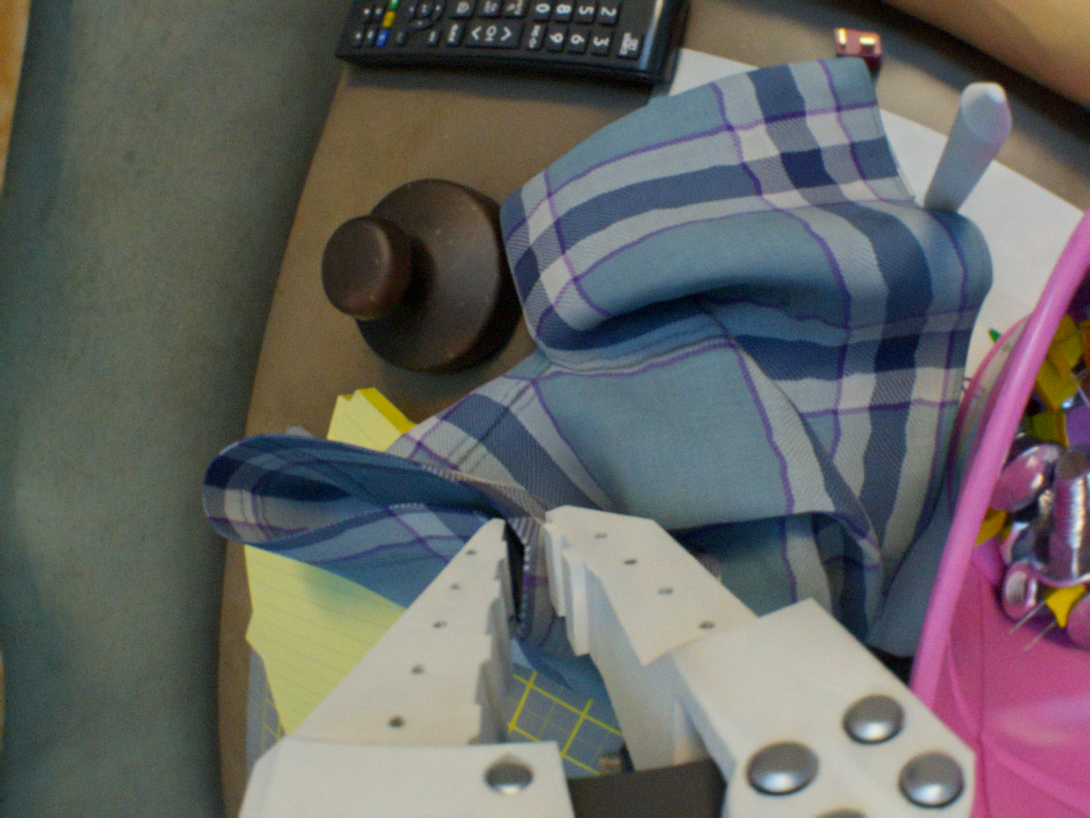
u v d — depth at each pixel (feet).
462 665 0.246
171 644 1.111
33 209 0.615
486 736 0.224
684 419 0.599
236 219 0.968
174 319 0.928
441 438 0.704
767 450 0.554
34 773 0.813
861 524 0.522
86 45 0.582
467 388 0.862
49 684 0.806
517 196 0.746
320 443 0.487
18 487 0.704
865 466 0.616
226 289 1.005
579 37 0.703
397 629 0.273
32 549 0.745
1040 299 0.199
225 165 0.904
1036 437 0.466
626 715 0.271
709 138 0.644
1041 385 0.439
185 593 1.123
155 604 1.049
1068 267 0.188
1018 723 0.354
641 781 0.171
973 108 0.315
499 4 0.747
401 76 0.897
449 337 0.778
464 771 0.166
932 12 0.509
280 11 0.852
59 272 0.695
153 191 0.802
